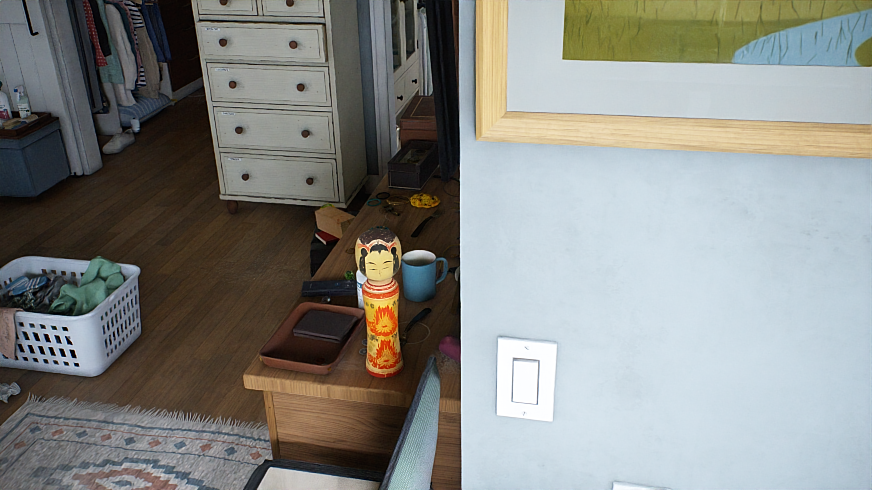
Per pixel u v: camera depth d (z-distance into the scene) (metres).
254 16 3.831
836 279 0.828
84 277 3.204
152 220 4.336
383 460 1.640
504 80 0.789
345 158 4.133
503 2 0.754
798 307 0.851
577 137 0.791
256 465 2.589
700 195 0.818
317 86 3.918
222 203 4.528
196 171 4.987
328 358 1.629
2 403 2.918
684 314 0.882
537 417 0.979
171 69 6.176
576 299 0.902
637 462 0.985
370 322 1.532
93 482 2.535
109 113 5.579
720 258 0.844
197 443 2.691
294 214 4.373
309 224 4.252
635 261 0.866
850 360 0.865
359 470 1.522
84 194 4.684
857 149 0.741
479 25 0.763
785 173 0.791
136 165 5.101
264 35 3.816
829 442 0.916
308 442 1.661
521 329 0.935
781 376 0.891
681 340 0.897
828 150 0.746
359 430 1.617
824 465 0.931
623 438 0.974
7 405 2.907
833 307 0.842
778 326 0.865
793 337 0.867
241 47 3.867
